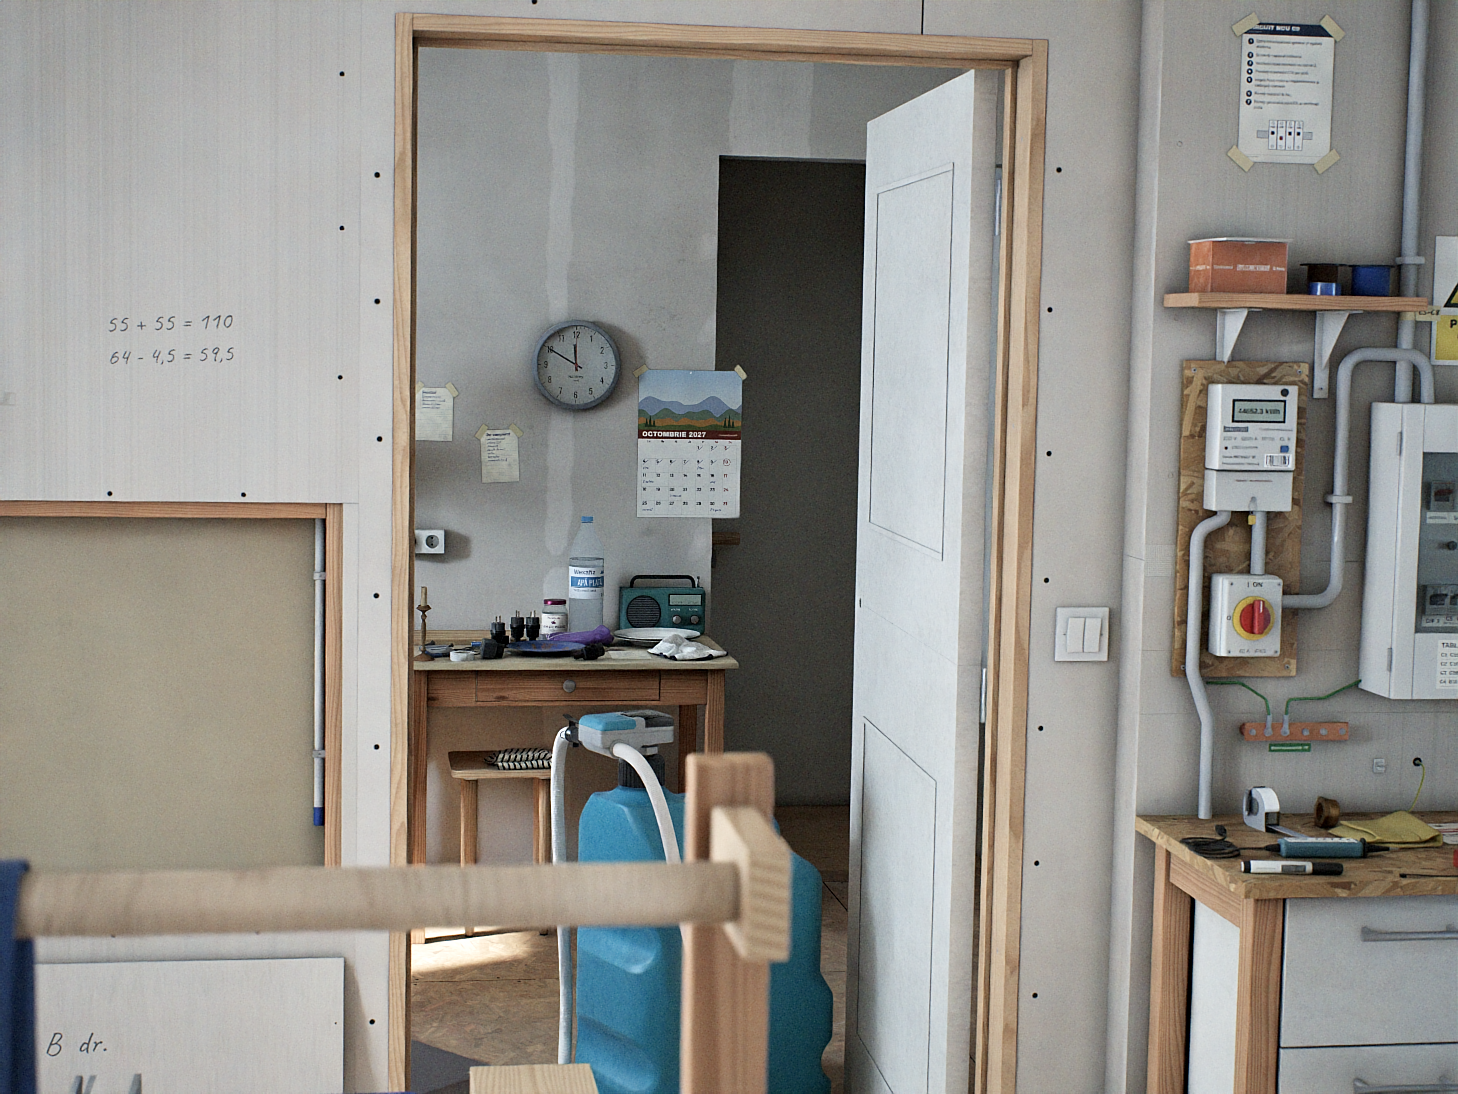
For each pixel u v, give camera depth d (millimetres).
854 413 7736
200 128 3358
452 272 6396
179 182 3360
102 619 3533
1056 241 3578
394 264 3418
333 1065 3473
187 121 3354
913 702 4127
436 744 6508
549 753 6016
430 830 6527
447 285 6397
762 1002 970
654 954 4471
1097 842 3678
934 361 3975
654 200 6467
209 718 3572
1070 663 3643
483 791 6541
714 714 6014
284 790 3601
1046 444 3605
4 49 3305
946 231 3889
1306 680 3602
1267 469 3492
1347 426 3541
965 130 3753
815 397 7710
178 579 3546
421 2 3392
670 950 4455
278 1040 3463
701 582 6587
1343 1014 3213
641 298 6486
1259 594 3494
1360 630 3609
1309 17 3506
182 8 3339
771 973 4549
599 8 3434
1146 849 3585
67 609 3523
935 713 3943
